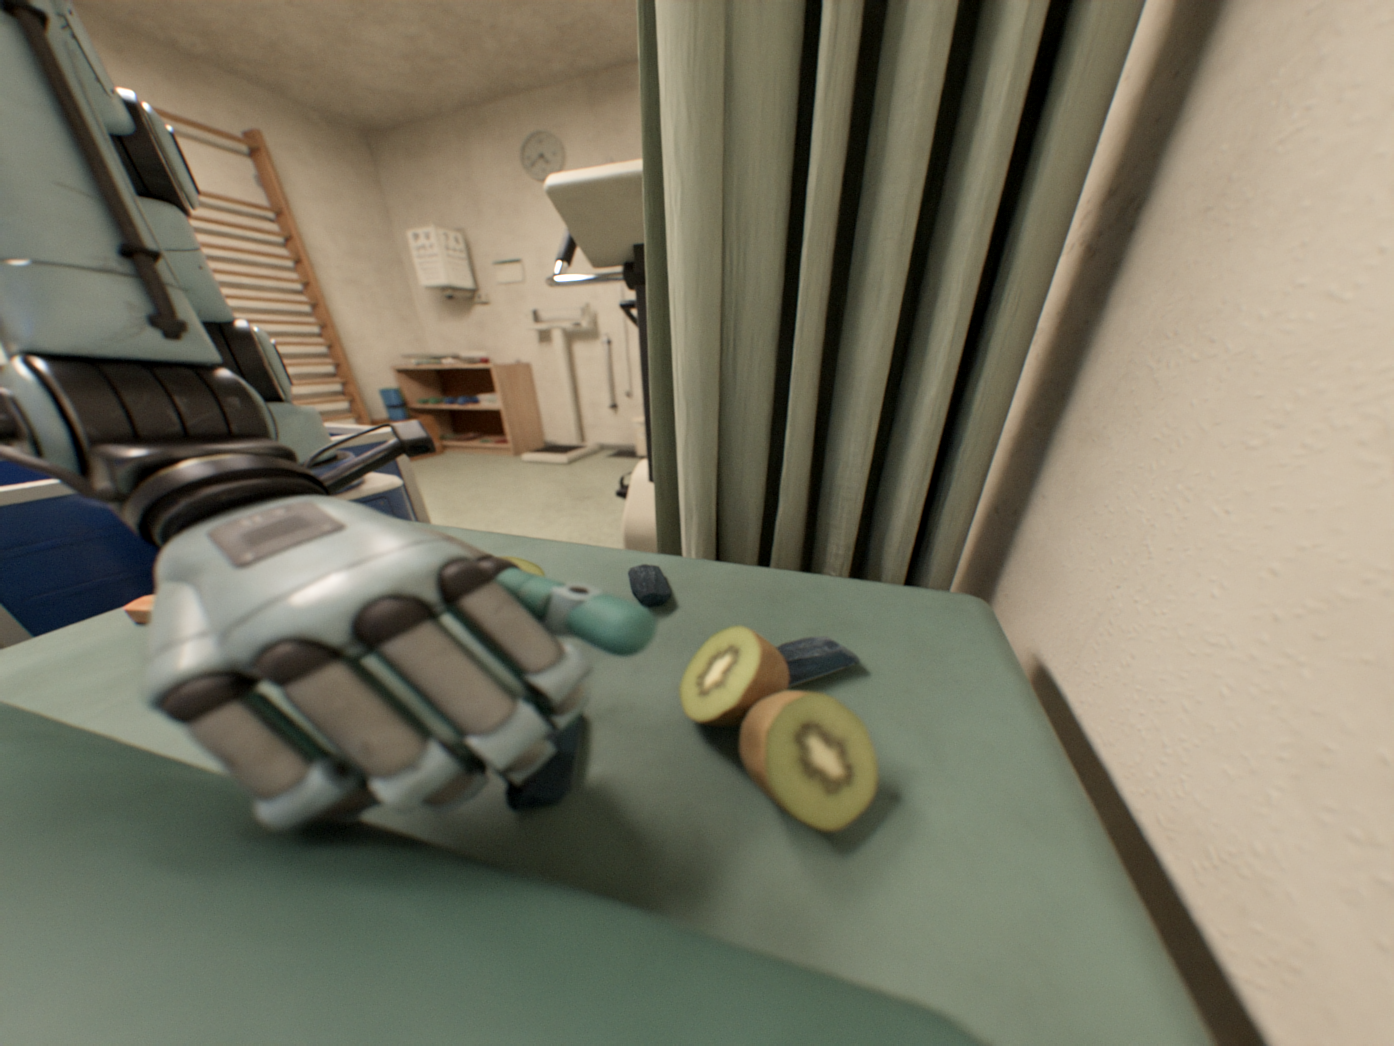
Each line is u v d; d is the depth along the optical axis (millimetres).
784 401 511
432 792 130
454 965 87
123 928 88
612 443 3331
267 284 2488
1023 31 261
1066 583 318
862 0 297
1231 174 226
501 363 3079
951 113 375
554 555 416
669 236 386
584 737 216
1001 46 271
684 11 308
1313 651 155
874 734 214
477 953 90
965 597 328
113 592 593
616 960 94
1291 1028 144
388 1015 77
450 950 91
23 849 105
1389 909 125
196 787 141
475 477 2679
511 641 152
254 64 2159
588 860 163
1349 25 177
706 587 352
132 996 77
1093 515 298
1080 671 285
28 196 186
